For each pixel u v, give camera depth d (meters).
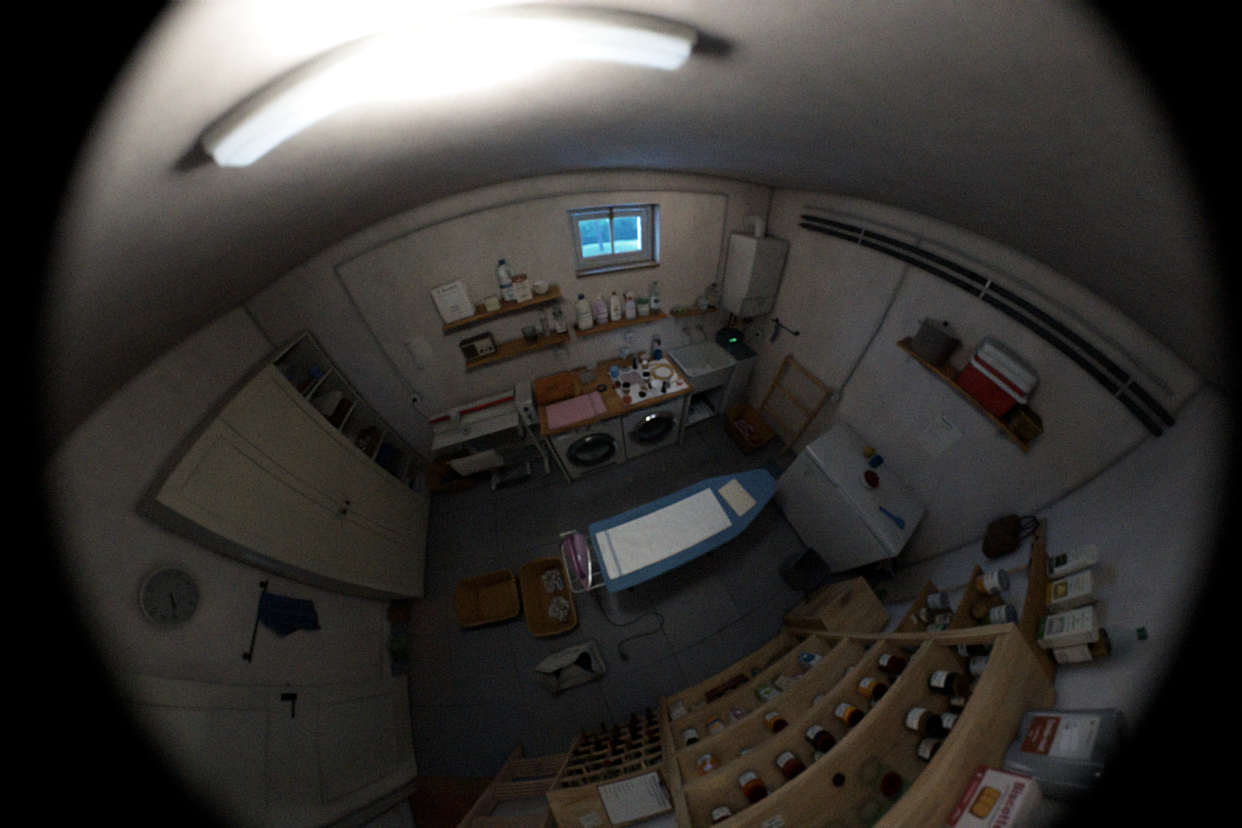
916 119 0.133
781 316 2.126
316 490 0.796
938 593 0.512
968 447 0.763
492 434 2.339
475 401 1.817
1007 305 0.453
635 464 2.456
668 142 0.646
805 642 0.863
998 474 0.571
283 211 0.188
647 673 1.111
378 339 1.279
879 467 1.312
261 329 0.681
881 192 0.677
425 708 0.681
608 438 2.010
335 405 1.152
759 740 0.409
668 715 0.751
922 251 0.784
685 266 1.926
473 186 0.958
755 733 0.437
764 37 0.107
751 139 0.513
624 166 1.155
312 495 0.755
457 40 0.073
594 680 1.071
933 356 0.821
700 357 2.666
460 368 1.746
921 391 1.049
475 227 1.174
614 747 0.578
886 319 1.185
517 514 2.045
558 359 2.085
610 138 0.584
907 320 1.044
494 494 2.187
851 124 0.245
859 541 1.137
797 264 1.745
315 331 0.968
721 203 1.620
